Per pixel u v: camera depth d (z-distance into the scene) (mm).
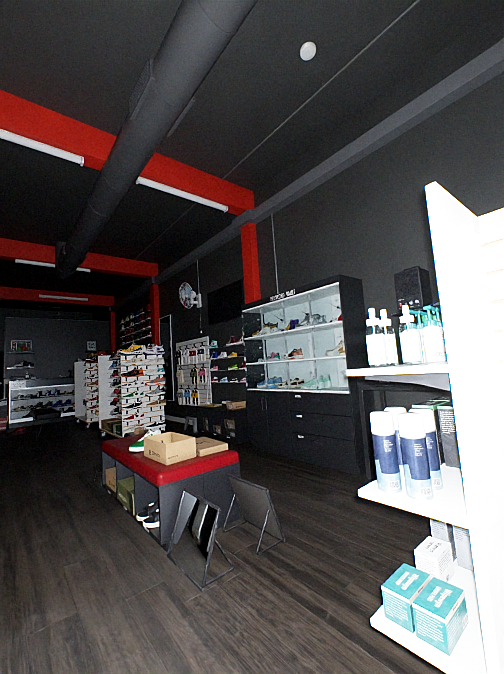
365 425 2565
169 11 2131
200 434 4815
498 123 2230
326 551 1636
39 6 2052
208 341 5297
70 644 1165
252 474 2880
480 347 694
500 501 655
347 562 1536
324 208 3429
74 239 4189
